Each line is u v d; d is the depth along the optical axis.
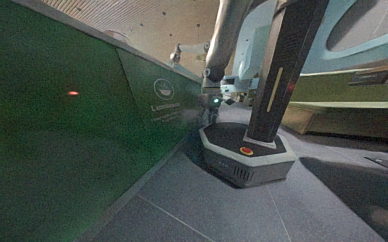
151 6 1.939
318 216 0.281
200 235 0.249
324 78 0.978
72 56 0.185
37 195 0.163
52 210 0.180
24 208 0.153
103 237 0.250
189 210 0.304
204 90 0.267
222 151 0.347
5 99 0.133
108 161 0.261
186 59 4.739
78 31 0.189
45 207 0.172
